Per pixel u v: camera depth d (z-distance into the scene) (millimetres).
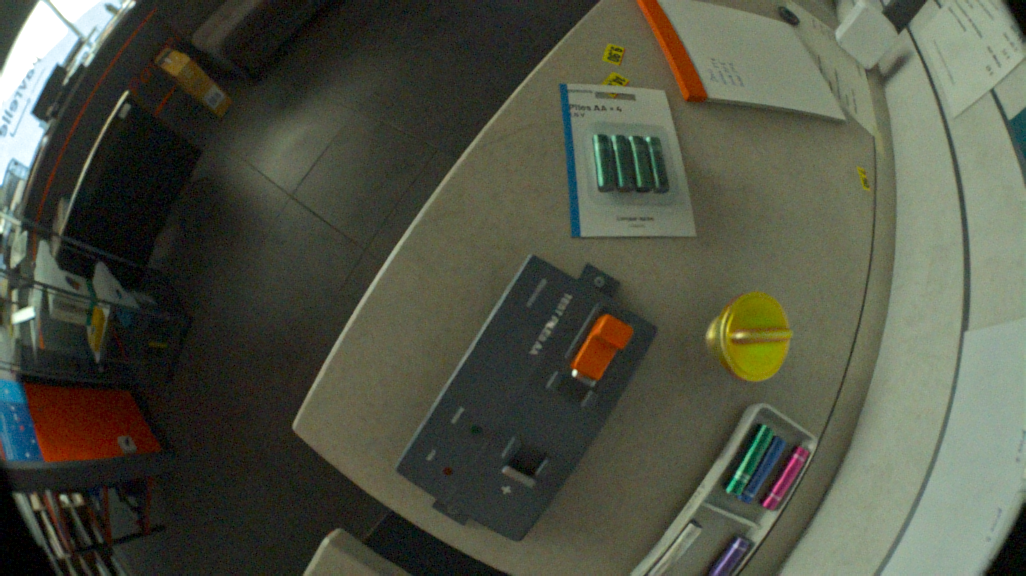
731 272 215
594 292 194
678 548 159
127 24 664
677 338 207
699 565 166
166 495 905
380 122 1283
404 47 1382
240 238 1192
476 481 172
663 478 187
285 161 1263
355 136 1273
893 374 167
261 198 1229
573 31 264
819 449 183
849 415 186
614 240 221
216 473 966
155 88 1162
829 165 235
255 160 1275
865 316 204
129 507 650
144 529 688
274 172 1254
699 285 214
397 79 1334
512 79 1314
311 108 1322
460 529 182
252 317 1118
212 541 871
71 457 329
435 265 219
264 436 1017
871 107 256
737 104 244
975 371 77
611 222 222
